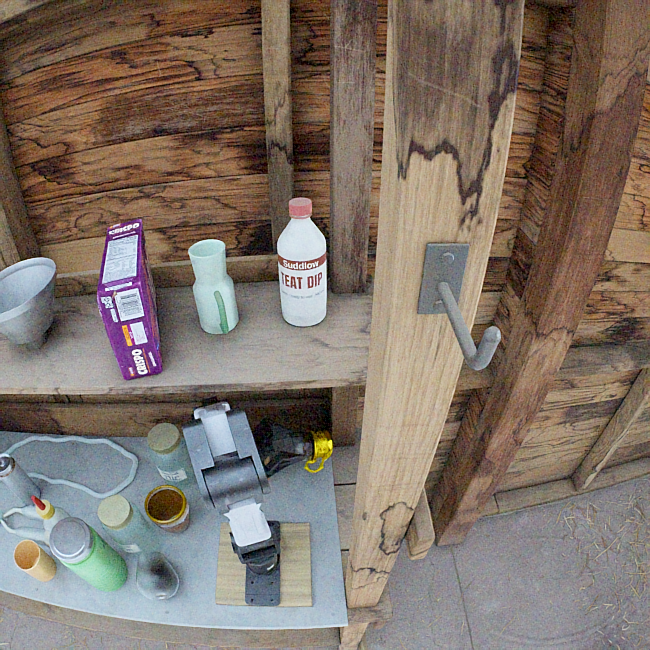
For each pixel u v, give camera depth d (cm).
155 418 102.2
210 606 74.2
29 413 98.9
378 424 34.5
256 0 55.4
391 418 33.8
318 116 70.7
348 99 55.1
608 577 133.7
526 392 95.4
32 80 56.8
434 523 159.5
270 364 63.5
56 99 60.7
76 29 52.7
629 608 120.0
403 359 29.7
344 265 73.4
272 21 51.7
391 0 18.4
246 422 57.2
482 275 25.7
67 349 65.5
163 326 70.2
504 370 99.6
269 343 67.0
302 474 100.7
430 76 17.7
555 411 134.5
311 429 108.6
